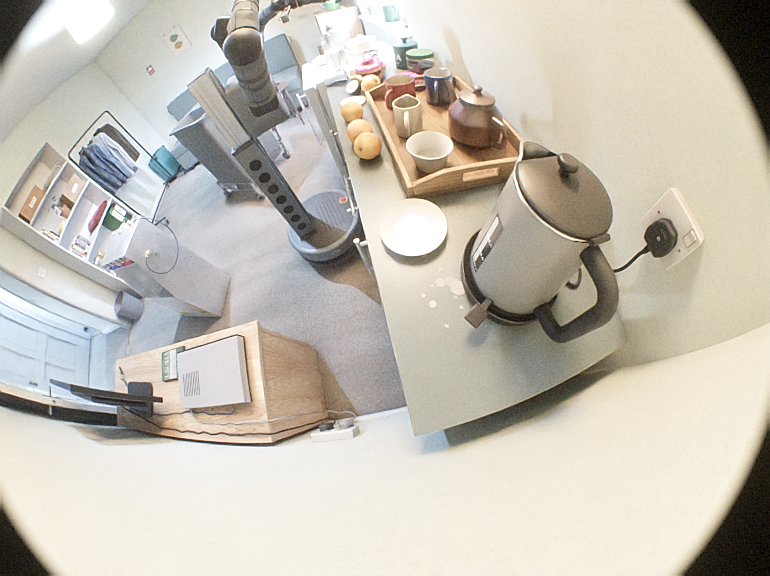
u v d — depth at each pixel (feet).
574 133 0.958
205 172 7.786
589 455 0.438
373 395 3.753
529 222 0.623
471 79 1.775
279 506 0.727
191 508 0.579
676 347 0.503
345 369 4.009
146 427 2.449
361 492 0.832
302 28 6.152
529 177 0.595
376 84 2.043
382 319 4.187
